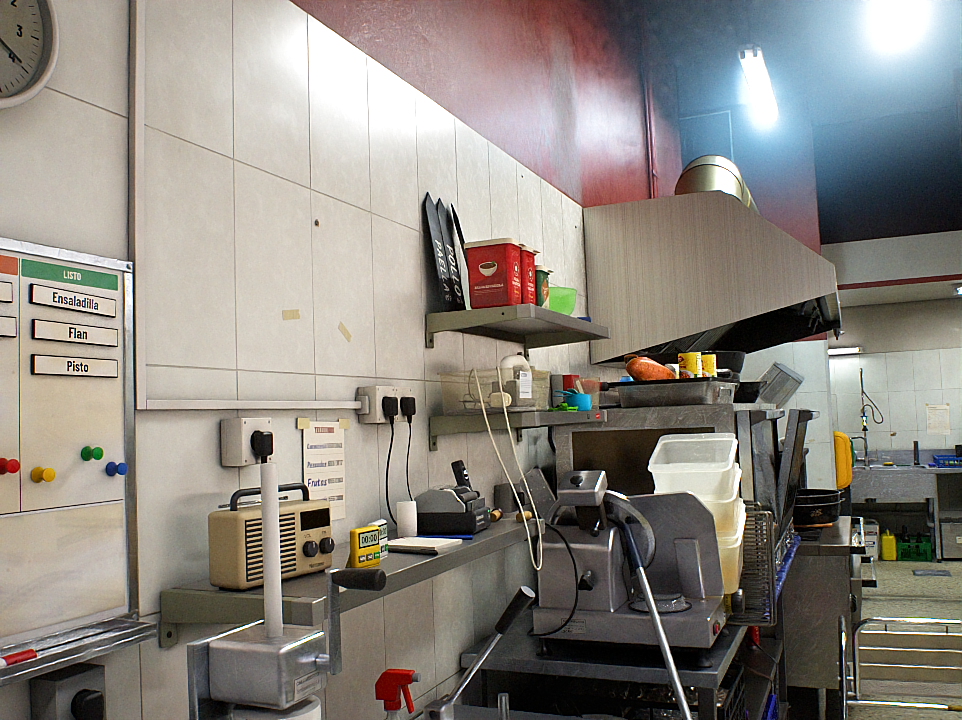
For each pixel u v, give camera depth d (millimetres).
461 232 2413
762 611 2463
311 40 1860
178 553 1403
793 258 3342
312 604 1231
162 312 1406
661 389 2733
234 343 1568
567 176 3566
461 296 2375
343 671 1819
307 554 1427
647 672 2117
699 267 3492
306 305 1784
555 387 3167
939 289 7603
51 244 1211
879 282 7288
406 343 2174
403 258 2189
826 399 6567
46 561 1148
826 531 4271
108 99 1323
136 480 1331
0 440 1097
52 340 1177
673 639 2127
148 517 1348
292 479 1702
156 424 1378
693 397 2689
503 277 2215
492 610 2559
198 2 1528
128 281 1314
